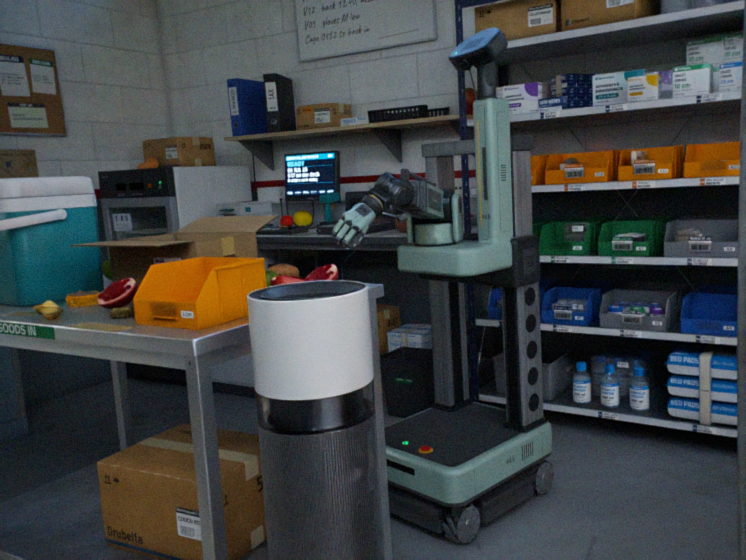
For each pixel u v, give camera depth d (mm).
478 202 2300
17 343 1752
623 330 2862
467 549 2216
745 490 878
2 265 1913
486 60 2146
